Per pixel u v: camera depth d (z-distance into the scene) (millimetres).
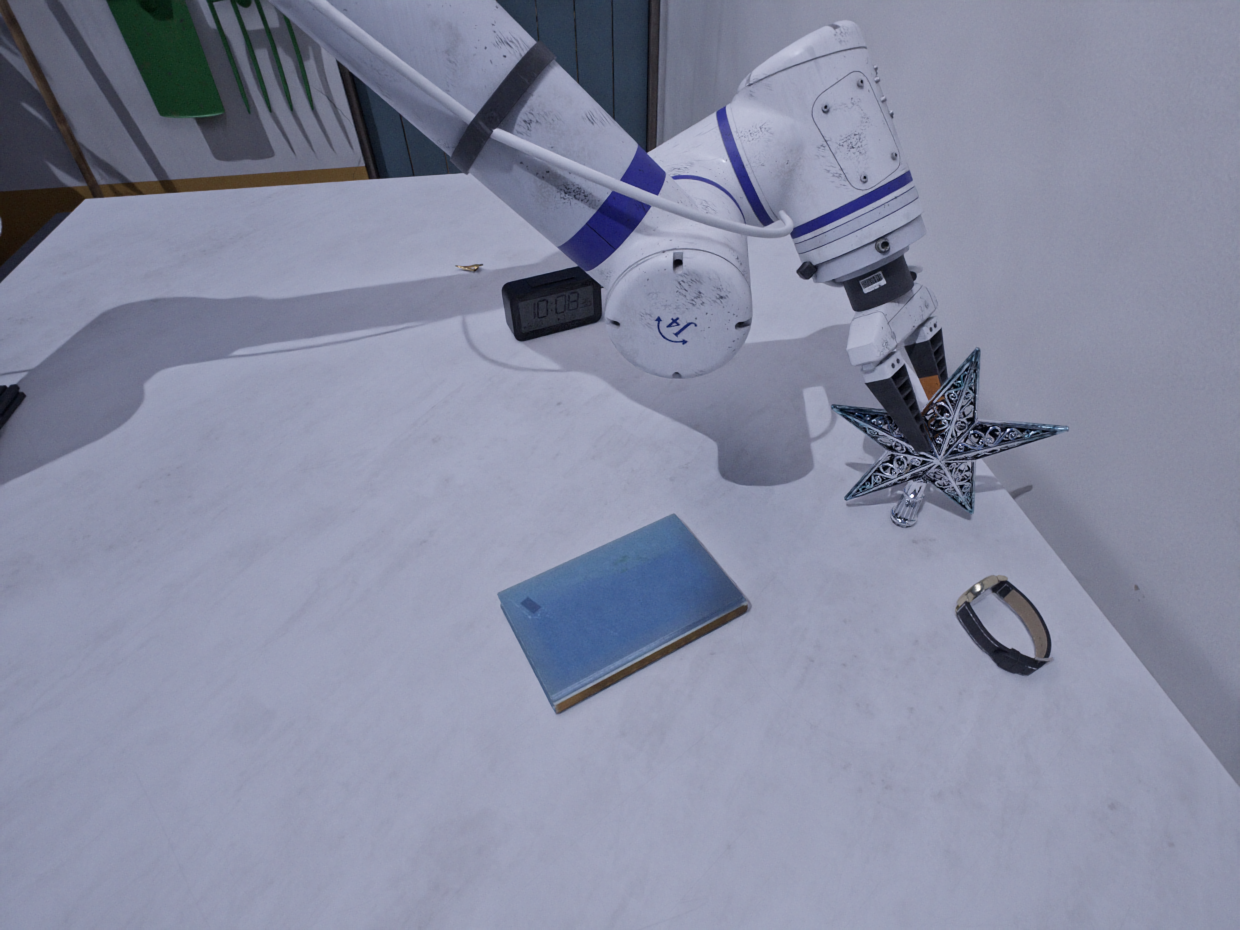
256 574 631
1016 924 429
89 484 718
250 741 518
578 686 527
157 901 442
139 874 453
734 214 477
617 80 2101
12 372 864
